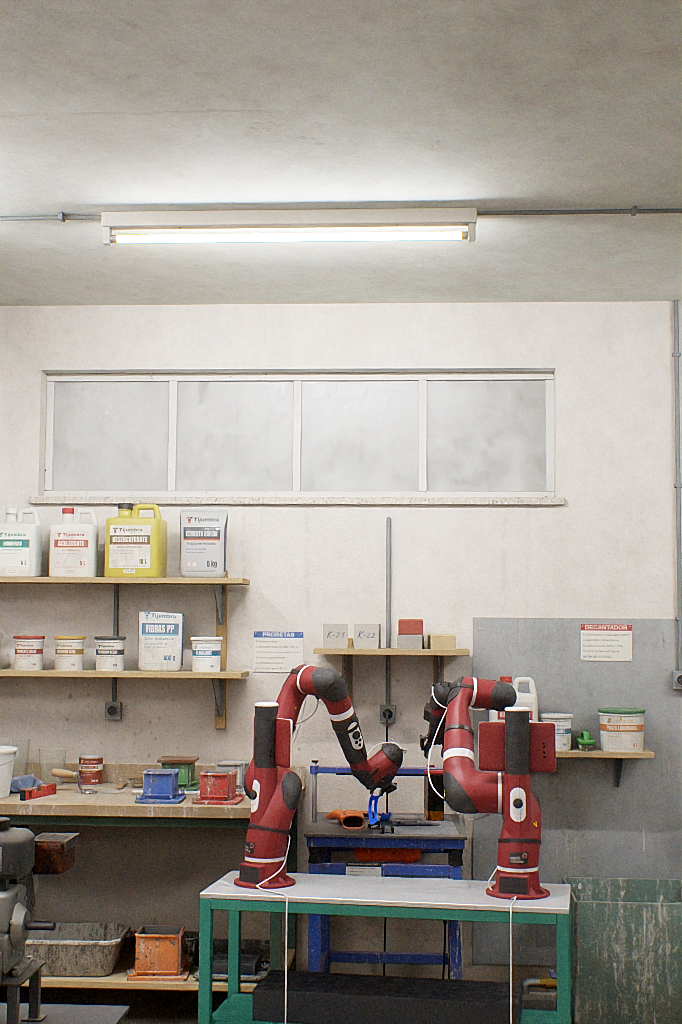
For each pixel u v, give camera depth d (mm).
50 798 5297
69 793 5452
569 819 5706
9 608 5928
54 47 3299
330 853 5659
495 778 4663
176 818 5161
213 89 3553
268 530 5885
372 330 5926
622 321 5862
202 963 4546
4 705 5896
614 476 5812
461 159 4078
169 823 5161
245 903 4539
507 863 4543
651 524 5786
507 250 5074
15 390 6003
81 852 5826
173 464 6025
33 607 5922
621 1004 5128
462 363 5890
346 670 5716
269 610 5858
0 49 3313
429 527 5843
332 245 5023
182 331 5978
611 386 5843
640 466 5808
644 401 5829
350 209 4567
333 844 5127
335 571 5853
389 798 5764
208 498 5887
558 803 5714
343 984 4655
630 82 3487
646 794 5695
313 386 6032
